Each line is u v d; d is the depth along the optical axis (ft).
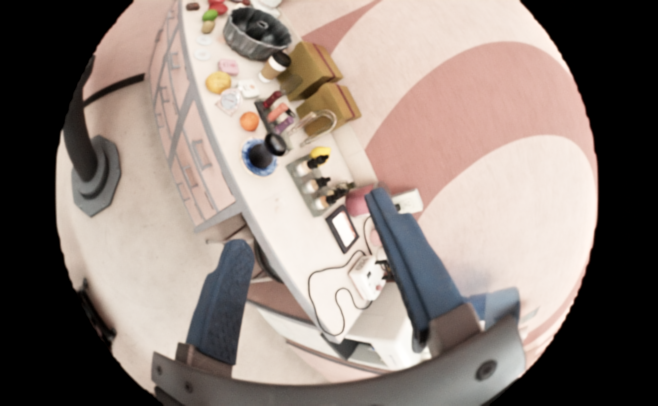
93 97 1.368
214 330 0.194
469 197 1.826
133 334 1.425
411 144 2.006
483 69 1.241
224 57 1.527
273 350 3.440
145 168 2.696
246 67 1.713
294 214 1.712
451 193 1.937
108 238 1.803
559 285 0.996
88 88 0.944
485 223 1.789
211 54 1.416
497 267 1.805
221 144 1.371
